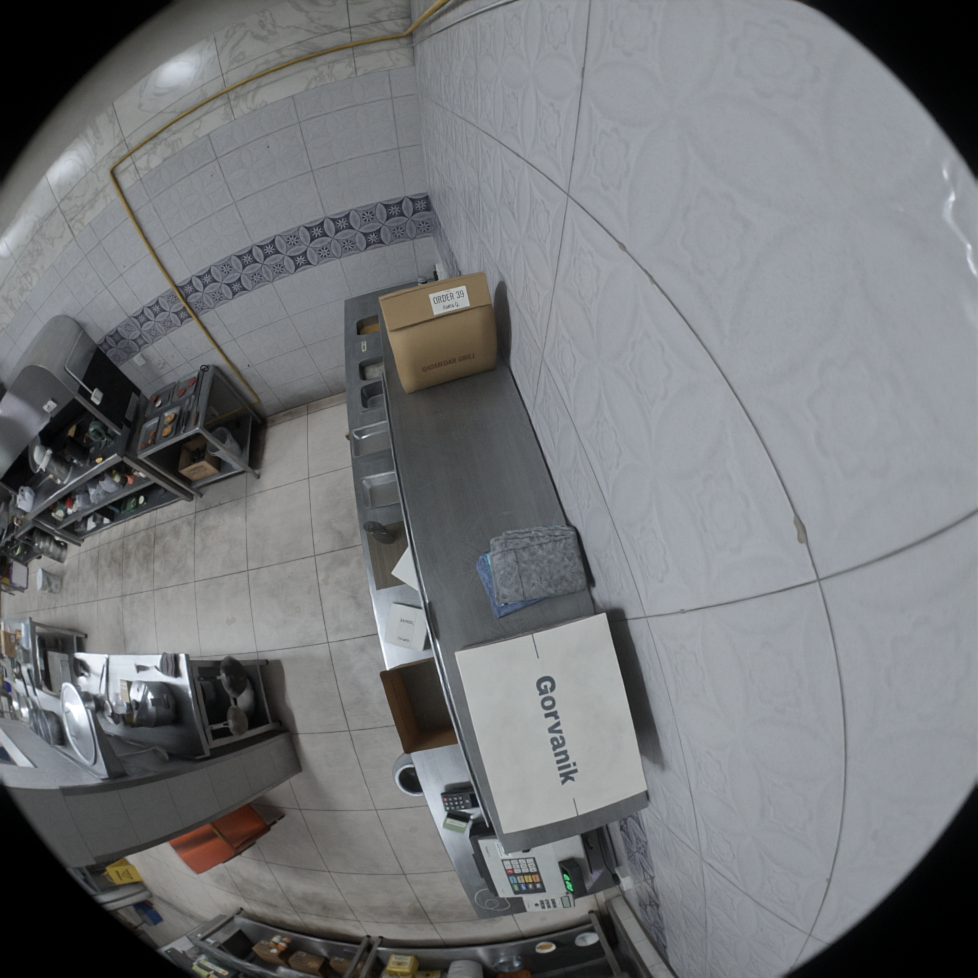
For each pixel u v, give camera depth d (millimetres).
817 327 124
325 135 1020
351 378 1716
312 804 1536
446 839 901
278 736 1608
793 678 174
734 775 232
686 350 248
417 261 1921
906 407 80
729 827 217
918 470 78
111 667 1064
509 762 390
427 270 2005
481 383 826
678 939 222
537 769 385
